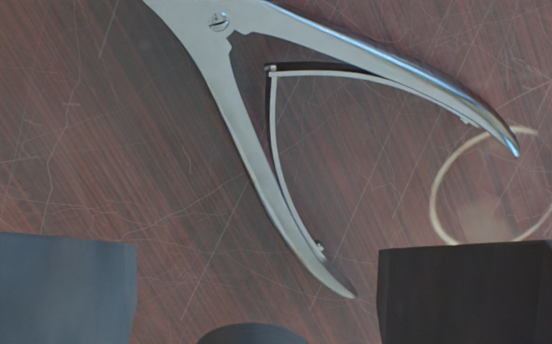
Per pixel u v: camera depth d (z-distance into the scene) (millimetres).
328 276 449
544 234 492
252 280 463
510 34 435
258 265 460
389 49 409
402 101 438
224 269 457
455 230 478
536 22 435
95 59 396
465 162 461
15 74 391
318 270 446
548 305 105
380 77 413
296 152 437
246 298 467
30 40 387
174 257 448
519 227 486
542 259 108
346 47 399
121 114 410
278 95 423
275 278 466
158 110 413
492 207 477
